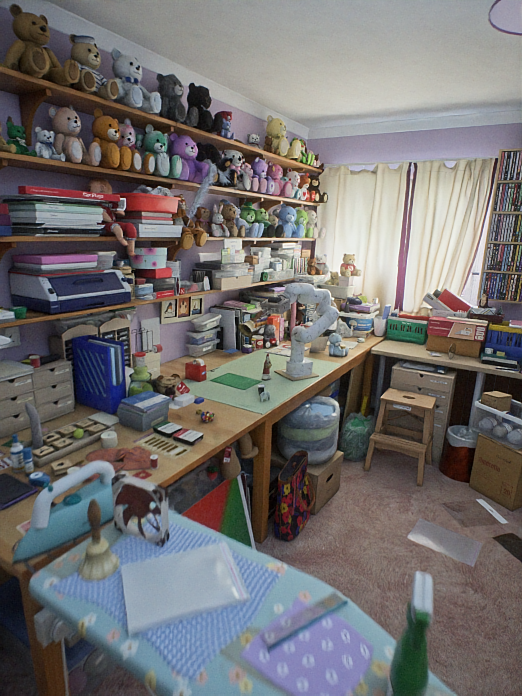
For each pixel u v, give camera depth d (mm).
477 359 3082
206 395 2198
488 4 1650
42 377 1806
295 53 2192
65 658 1226
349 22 1845
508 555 2199
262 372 2584
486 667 1611
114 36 2023
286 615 796
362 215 3661
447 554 2198
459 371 3579
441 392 3001
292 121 3525
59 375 1874
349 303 3522
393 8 1714
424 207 3375
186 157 2304
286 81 2611
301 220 3528
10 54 1528
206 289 2629
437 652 1668
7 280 1819
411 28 1876
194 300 2867
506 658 1647
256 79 2592
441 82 2526
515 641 1719
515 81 2453
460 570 2092
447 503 2625
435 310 3320
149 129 2132
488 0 1621
